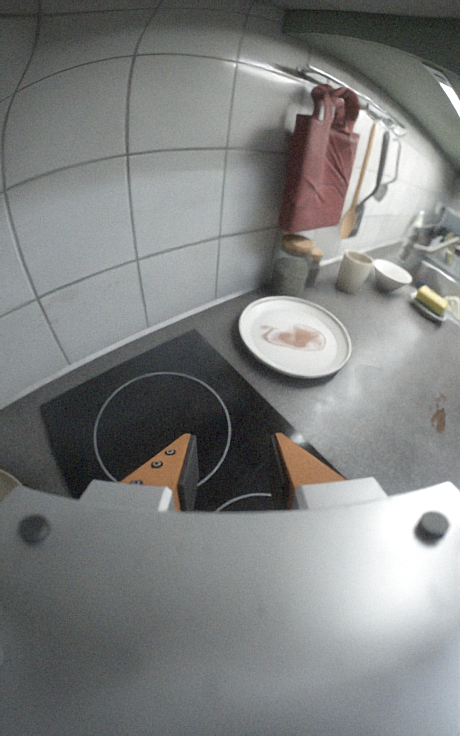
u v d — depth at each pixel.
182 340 0.434
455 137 0.390
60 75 0.081
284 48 0.183
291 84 0.257
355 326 0.525
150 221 0.316
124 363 0.388
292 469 0.071
